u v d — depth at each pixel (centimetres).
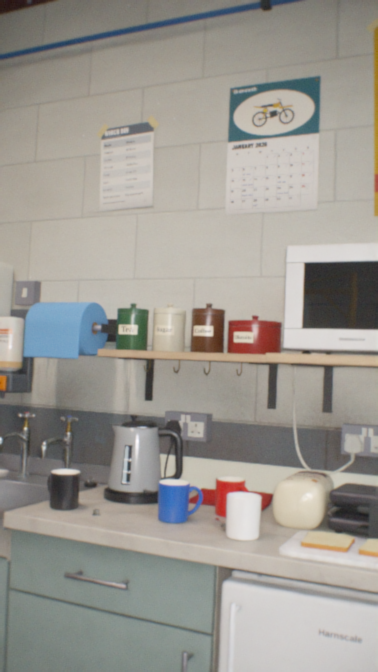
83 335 211.4
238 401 207.8
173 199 221.8
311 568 133.8
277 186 206.5
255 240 208.8
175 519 163.2
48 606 163.3
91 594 158.4
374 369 191.1
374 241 193.3
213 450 210.2
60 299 238.3
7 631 169.4
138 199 227.0
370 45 197.2
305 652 135.1
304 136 203.8
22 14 254.9
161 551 148.0
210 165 216.9
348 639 131.7
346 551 138.5
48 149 245.0
